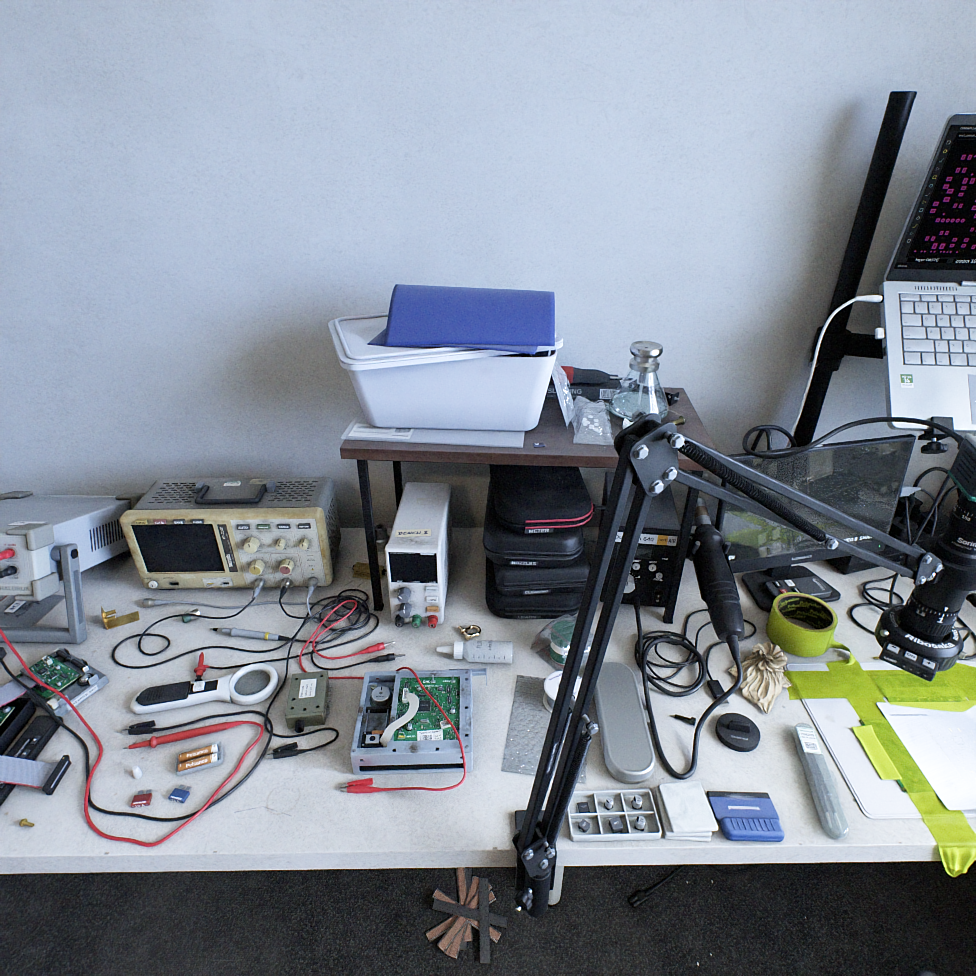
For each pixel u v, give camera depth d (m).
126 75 0.834
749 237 0.951
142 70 0.832
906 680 0.864
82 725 0.800
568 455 0.817
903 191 0.922
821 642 0.888
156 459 1.131
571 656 0.495
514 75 0.841
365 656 0.902
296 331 1.015
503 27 0.814
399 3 0.799
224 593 1.018
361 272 0.969
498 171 0.900
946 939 1.245
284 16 0.804
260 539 0.966
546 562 0.920
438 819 0.696
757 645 0.885
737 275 0.980
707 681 0.857
